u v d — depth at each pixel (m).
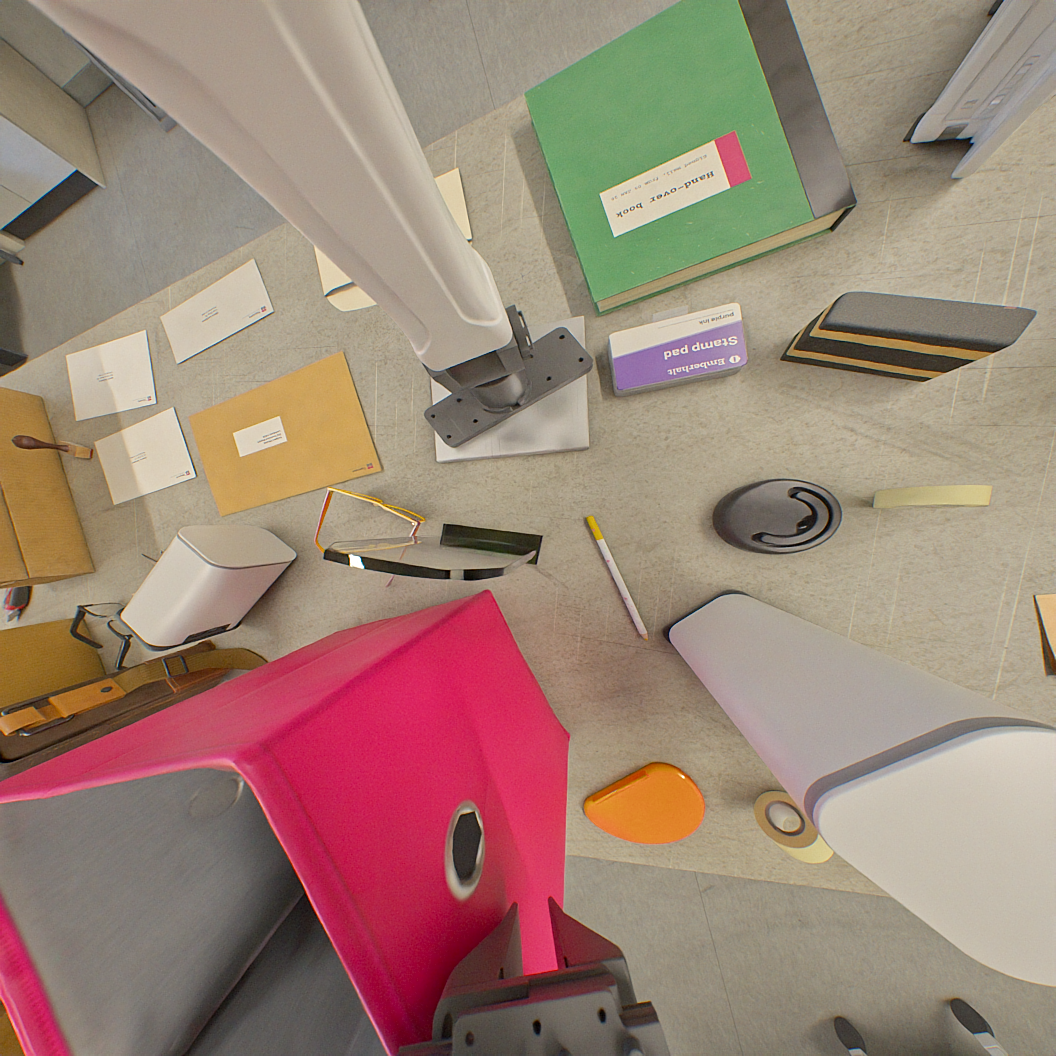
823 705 0.145
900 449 0.263
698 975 1.107
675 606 0.318
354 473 0.402
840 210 0.243
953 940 0.108
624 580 0.329
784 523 0.270
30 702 0.327
